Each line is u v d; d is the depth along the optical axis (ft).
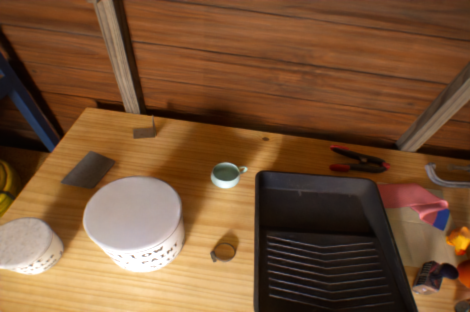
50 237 1.673
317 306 1.642
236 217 2.160
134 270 1.795
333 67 2.299
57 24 2.269
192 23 2.127
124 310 1.686
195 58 2.378
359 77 2.334
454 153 2.940
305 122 2.836
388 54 2.138
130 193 1.660
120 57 2.292
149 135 2.627
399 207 2.323
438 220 2.270
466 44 2.005
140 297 1.740
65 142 2.498
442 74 2.219
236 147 2.631
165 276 1.835
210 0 1.972
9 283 1.727
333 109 2.652
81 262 1.846
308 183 2.297
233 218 2.152
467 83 2.102
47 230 1.694
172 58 2.405
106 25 2.072
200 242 2.006
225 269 1.897
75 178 2.257
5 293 1.690
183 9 2.047
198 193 2.272
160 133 2.666
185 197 2.237
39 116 2.957
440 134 2.744
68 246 1.906
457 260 2.072
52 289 1.726
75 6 2.126
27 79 2.814
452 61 2.121
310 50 2.191
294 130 2.951
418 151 2.982
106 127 2.659
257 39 2.170
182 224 1.747
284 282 1.735
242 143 2.670
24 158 3.527
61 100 3.008
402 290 1.739
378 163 2.600
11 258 1.572
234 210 2.198
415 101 2.462
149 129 2.677
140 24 2.183
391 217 2.269
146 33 2.241
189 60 2.401
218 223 2.115
